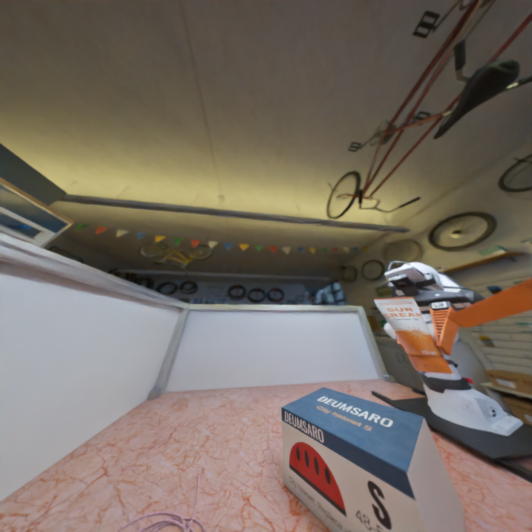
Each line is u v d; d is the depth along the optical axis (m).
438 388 0.498
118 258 4.085
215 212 1.942
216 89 1.197
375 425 0.293
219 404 0.608
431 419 0.465
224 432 0.446
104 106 1.284
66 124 1.395
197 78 1.138
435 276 0.381
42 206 0.600
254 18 0.923
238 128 1.434
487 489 0.285
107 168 1.782
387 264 3.097
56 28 0.949
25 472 0.301
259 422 0.492
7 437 0.275
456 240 2.015
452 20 0.934
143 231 2.951
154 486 0.296
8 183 0.515
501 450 0.348
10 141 1.518
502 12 0.912
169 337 0.809
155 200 2.236
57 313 0.333
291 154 1.654
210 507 0.261
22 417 0.291
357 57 1.060
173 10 0.898
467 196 1.986
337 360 0.915
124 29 0.954
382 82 1.170
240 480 0.306
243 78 1.146
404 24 0.946
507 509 0.254
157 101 1.258
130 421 0.503
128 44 1.004
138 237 2.250
